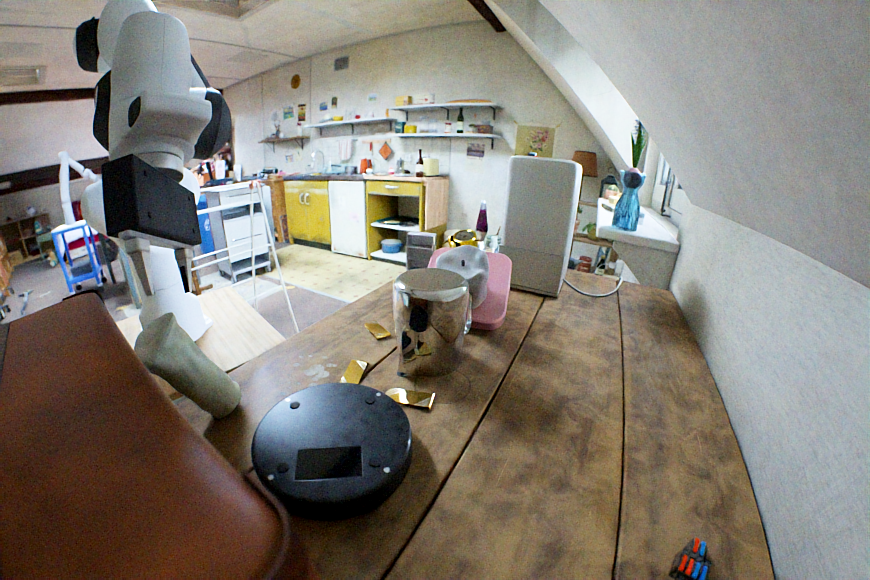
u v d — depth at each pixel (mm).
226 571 59
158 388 120
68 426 85
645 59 335
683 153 459
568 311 553
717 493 210
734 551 158
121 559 52
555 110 2524
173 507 71
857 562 76
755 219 304
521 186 551
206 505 75
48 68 1650
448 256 447
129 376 121
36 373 106
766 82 143
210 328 683
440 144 3133
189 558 59
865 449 103
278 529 75
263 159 4460
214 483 83
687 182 548
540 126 2638
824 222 159
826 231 161
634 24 283
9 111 1875
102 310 179
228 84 4183
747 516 181
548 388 362
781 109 145
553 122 2573
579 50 1347
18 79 1605
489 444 286
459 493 236
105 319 167
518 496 233
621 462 259
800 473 156
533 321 532
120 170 180
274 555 68
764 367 256
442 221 3227
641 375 381
